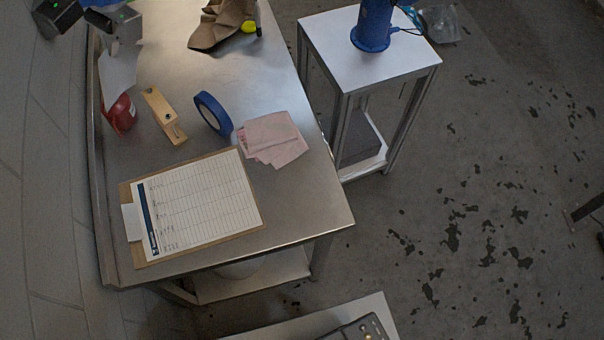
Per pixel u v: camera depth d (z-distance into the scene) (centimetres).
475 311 162.9
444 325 160.8
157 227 89.8
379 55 115.8
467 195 186.6
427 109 207.0
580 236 176.6
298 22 121.8
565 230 178.2
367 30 110.1
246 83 107.1
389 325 81.4
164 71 109.1
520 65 223.8
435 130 201.6
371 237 178.0
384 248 175.9
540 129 203.9
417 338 158.7
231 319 162.3
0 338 38.3
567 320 158.2
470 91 213.1
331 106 206.6
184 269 86.2
